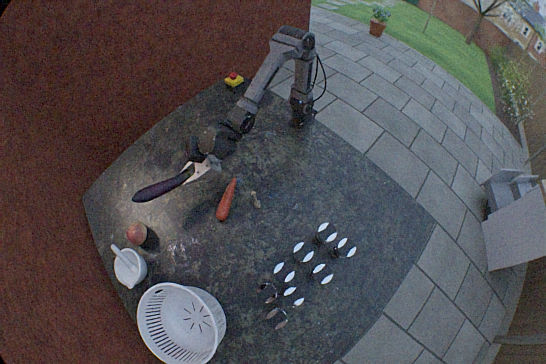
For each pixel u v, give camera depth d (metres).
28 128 0.426
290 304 0.441
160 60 1.187
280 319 0.424
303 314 0.523
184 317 0.498
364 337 1.043
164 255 0.595
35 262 0.259
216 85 0.948
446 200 1.454
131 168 0.743
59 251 0.413
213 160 0.533
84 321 0.325
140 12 0.770
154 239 0.617
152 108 1.441
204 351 0.415
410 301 1.124
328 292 0.550
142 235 0.572
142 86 1.225
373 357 0.964
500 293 0.976
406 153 1.663
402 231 0.622
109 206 0.667
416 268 1.228
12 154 0.277
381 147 1.686
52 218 0.459
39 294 0.209
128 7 0.674
